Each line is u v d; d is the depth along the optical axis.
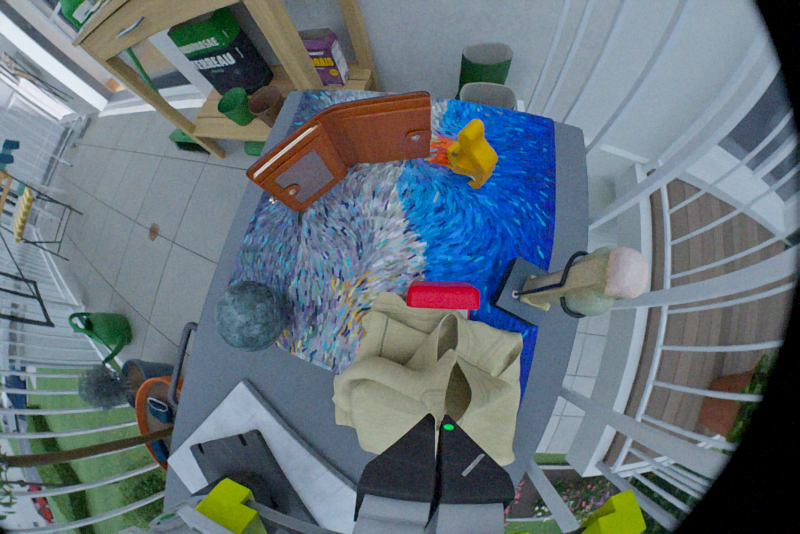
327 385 0.254
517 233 0.250
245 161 1.114
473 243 0.262
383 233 0.294
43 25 1.352
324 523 0.176
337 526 0.171
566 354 0.192
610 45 0.205
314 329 0.279
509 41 0.572
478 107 0.309
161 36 0.922
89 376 0.547
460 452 0.075
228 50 0.712
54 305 0.991
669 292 0.100
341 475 0.207
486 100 0.560
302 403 0.253
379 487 0.060
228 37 0.681
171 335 0.937
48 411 0.378
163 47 0.999
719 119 0.050
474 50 0.581
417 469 0.068
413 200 0.297
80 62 1.992
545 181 0.257
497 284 0.240
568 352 0.192
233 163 1.132
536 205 0.252
